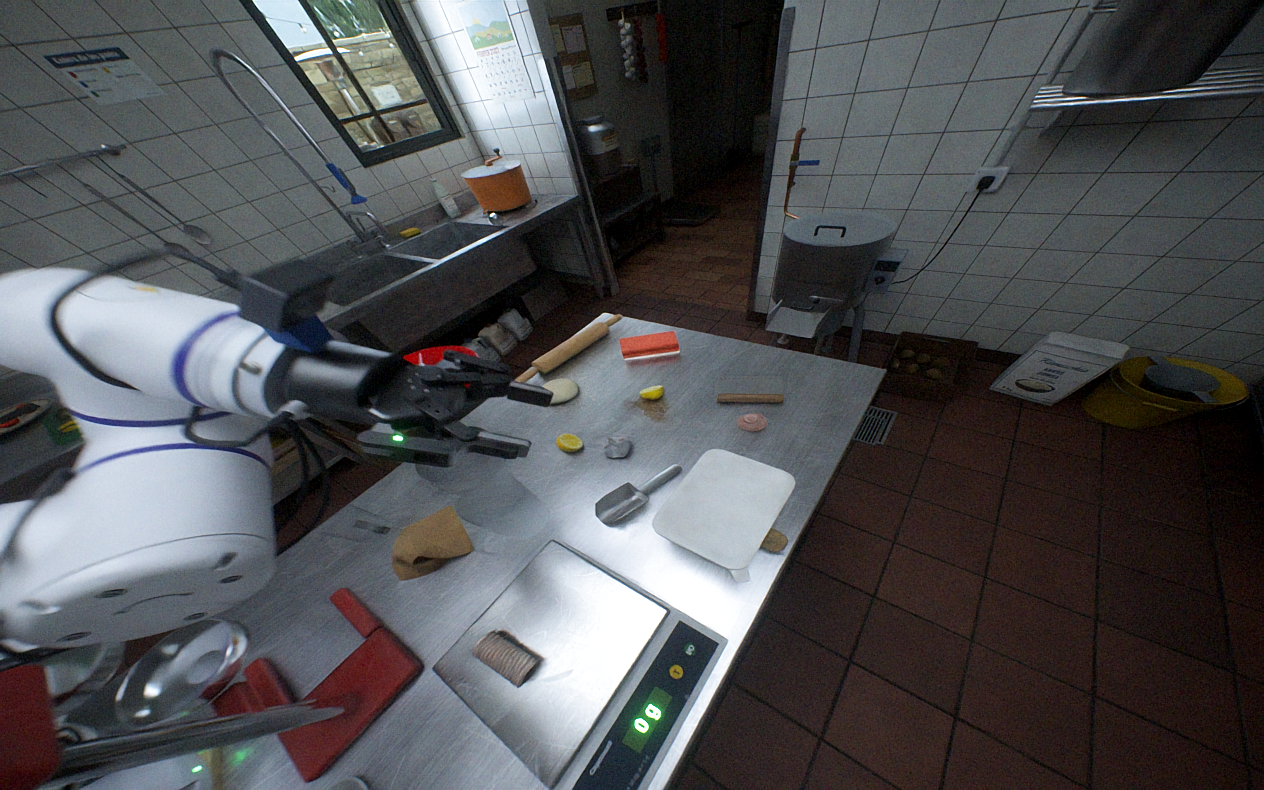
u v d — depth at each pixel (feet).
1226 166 3.446
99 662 1.172
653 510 2.307
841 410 2.626
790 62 4.315
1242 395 4.225
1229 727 3.023
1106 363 4.561
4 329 0.733
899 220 5.086
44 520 0.687
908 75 3.948
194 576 0.707
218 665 1.507
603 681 1.516
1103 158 3.763
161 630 0.760
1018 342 5.638
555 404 3.140
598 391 3.171
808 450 2.438
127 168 4.643
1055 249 4.533
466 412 4.239
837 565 4.326
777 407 2.737
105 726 1.928
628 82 9.864
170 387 0.797
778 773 3.234
